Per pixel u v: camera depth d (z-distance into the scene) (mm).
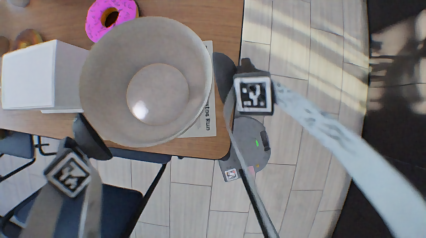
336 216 1141
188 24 261
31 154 604
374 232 718
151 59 146
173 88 151
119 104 137
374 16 799
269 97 79
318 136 54
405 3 556
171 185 1089
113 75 131
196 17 260
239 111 90
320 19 946
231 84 99
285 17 948
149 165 1071
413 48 566
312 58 983
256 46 976
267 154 899
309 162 1074
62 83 190
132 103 146
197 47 119
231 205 1111
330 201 1120
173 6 256
